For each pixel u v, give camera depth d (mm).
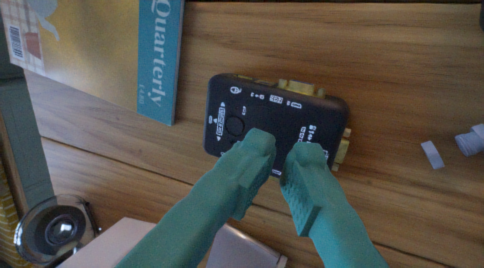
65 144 304
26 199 1260
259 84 156
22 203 1234
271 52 168
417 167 153
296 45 160
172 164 238
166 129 227
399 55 140
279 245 216
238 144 131
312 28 153
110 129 259
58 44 244
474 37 125
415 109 145
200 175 228
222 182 103
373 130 157
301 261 211
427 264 169
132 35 204
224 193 98
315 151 123
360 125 159
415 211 162
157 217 272
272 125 156
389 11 136
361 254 85
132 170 265
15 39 269
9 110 1116
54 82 273
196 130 214
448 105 138
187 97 207
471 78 130
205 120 176
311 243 202
